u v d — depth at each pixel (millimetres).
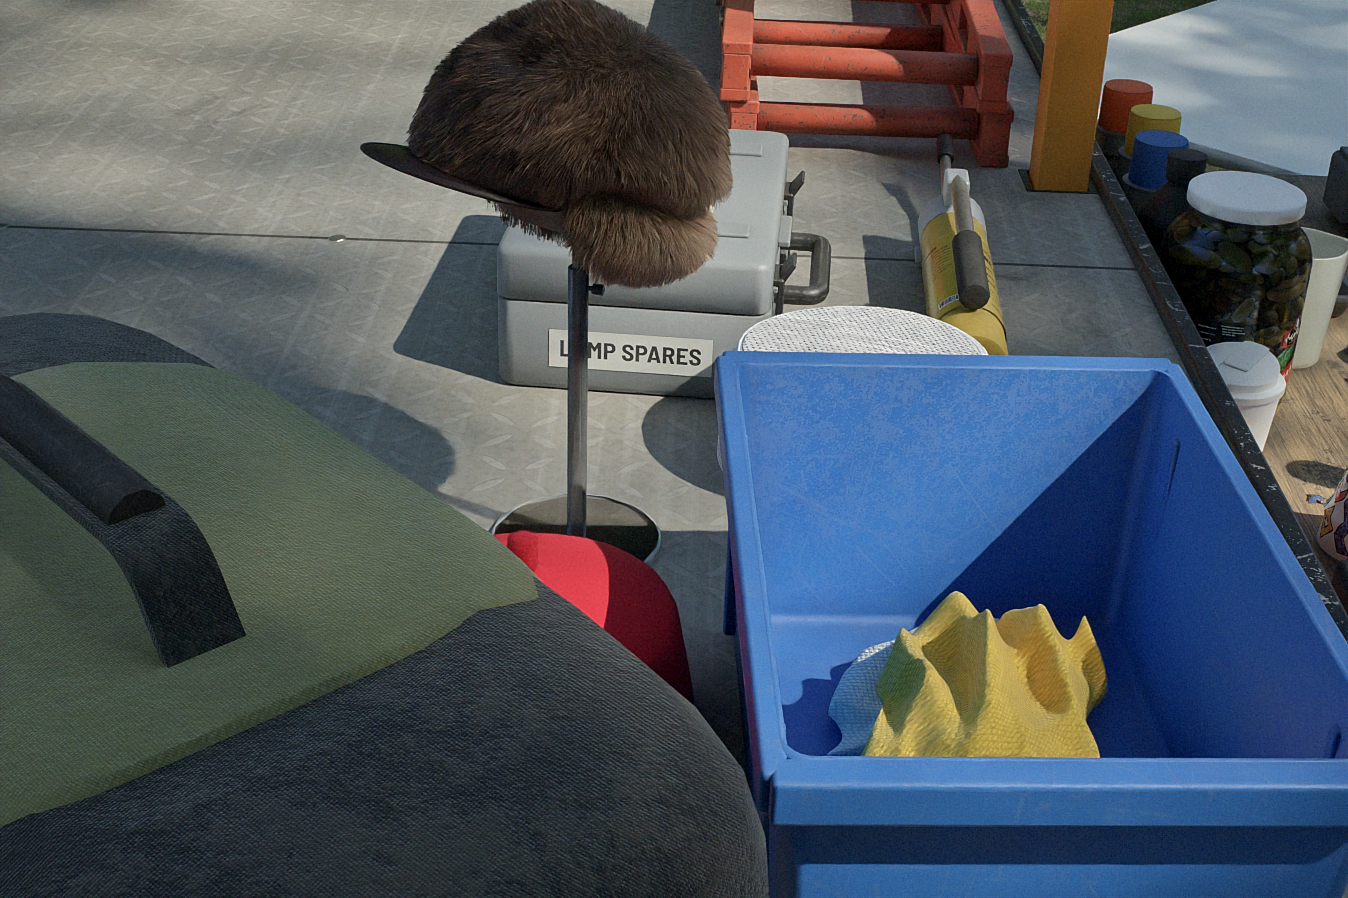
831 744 1008
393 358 1422
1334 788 724
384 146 1042
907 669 933
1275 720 861
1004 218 1723
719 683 1062
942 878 762
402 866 521
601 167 988
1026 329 1505
